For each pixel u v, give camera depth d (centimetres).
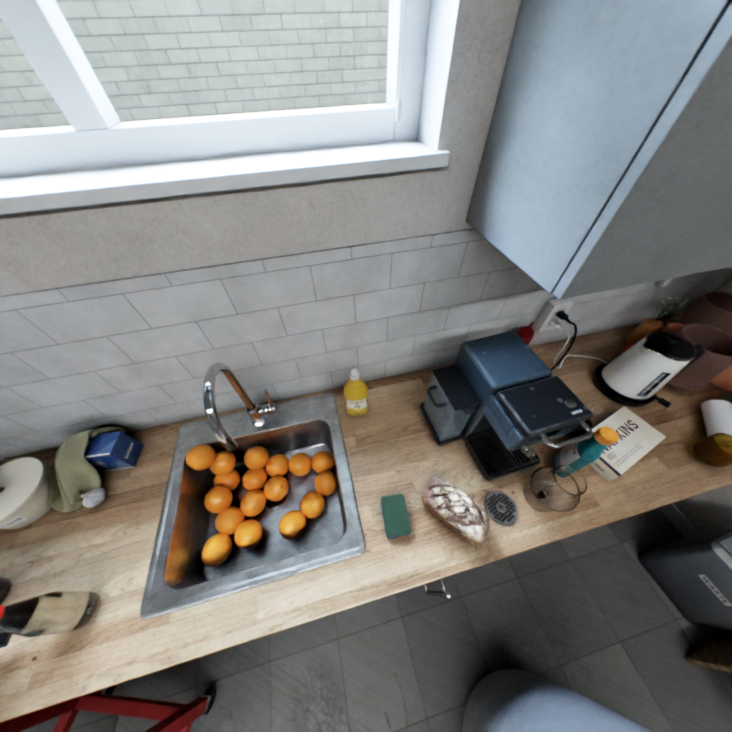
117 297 57.2
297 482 95.6
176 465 83.2
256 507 84.9
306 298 68.5
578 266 39.5
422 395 97.6
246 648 121.0
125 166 50.1
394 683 113.3
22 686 55.0
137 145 48.6
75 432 85.1
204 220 51.2
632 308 108.5
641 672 113.4
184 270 56.6
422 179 54.9
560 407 59.3
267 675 115.7
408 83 51.0
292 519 81.3
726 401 85.4
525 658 116.9
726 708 106.9
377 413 93.4
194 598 62.8
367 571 65.5
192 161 51.1
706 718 105.4
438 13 43.3
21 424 77.3
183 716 92.0
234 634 59.0
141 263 54.1
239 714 109.1
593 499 74.3
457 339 96.3
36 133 45.1
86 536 71.8
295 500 91.8
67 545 70.6
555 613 125.7
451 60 42.9
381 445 85.9
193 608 62.0
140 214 48.2
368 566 66.1
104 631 59.9
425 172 54.1
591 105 33.7
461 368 76.0
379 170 50.2
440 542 68.9
